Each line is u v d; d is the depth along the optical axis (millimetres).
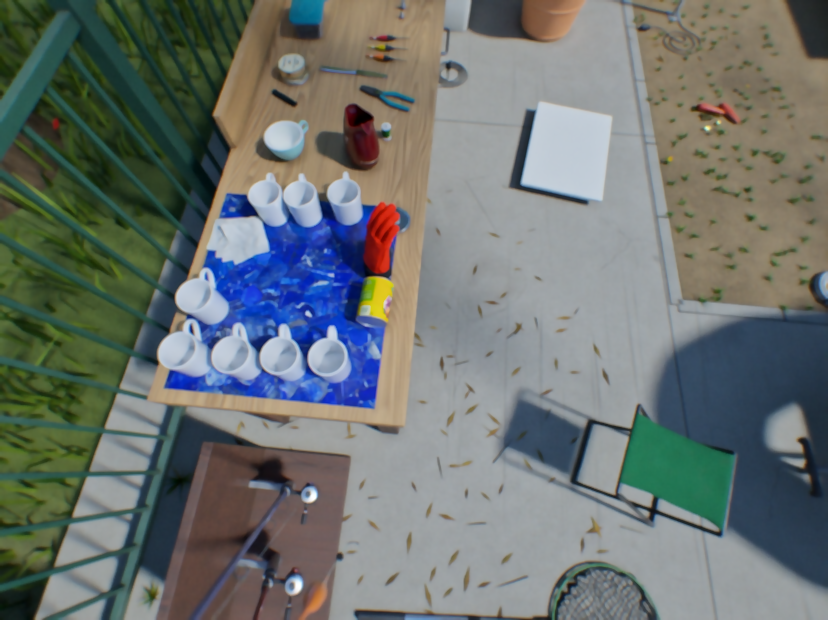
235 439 1664
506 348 1822
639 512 1405
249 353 863
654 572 1504
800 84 2463
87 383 1108
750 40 2608
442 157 2227
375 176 1161
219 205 1119
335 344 902
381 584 1482
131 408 1709
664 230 2061
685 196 2144
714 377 1781
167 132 1309
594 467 1638
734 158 2243
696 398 1746
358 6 1441
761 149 2247
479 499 1590
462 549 1526
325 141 1207
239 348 941
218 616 1332
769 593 1482
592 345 1831
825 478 1630
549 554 1522
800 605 1469
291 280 1034
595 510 1579
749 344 1839
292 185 1035
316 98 1272
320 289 1025
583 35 2611
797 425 1707
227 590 1384
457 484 1610
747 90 2440
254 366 899
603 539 1542
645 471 1282
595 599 1471
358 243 1076
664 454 1307
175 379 936
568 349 1823
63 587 1470
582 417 1712
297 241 1077
